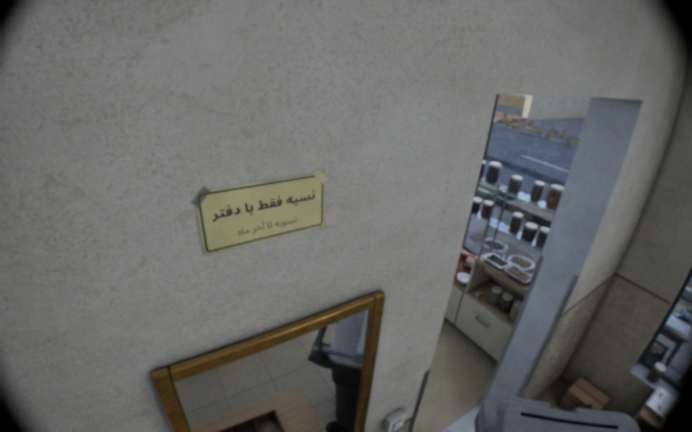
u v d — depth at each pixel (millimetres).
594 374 2620
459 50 694
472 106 784
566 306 1949
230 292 644
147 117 453
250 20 470
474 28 691
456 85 730
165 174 497
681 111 1813
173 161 495
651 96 1437
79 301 498
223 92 493
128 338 568
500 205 6375
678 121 1844
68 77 383
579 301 2076
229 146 531
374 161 697
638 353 2281
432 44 652
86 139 422
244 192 575
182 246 556
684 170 1869
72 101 396
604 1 917
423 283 981
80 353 530
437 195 849
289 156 592
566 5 824
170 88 453
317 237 701
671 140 1909
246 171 562
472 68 735
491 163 2793
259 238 627
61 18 352
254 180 576
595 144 1622
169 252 548
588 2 873
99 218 470
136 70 422
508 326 2850
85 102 405
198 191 533
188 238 556
